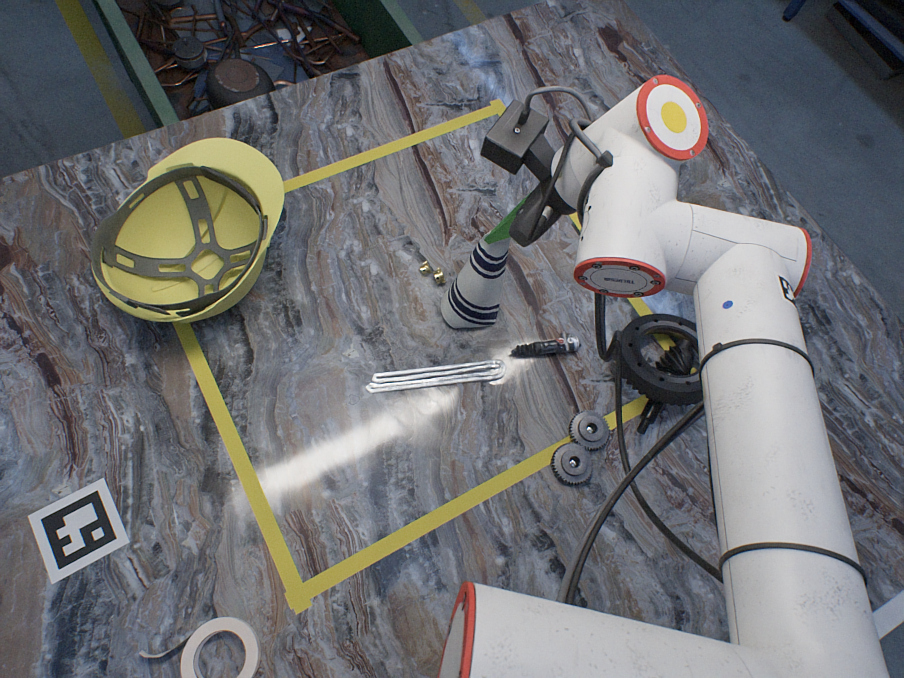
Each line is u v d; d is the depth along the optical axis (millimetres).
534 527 925
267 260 1059
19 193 1066
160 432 931
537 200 717
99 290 1010
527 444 973
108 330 985
